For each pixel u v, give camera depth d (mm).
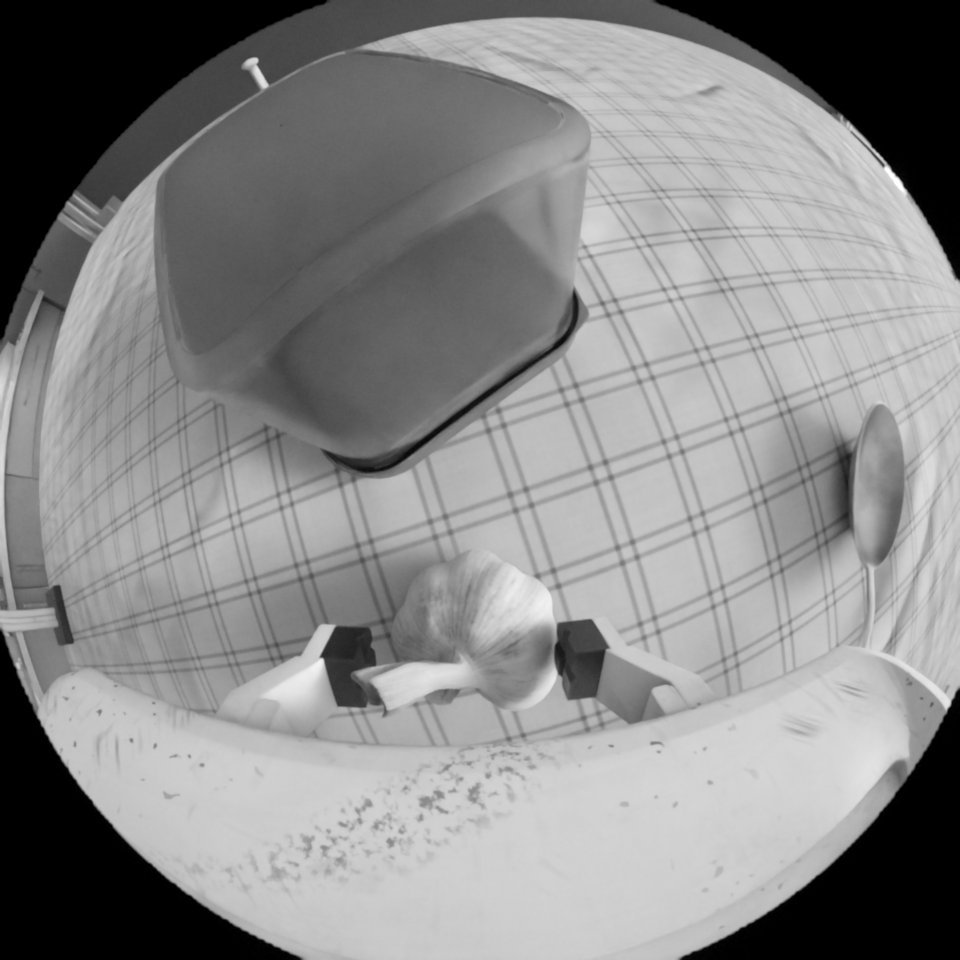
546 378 136
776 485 125
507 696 89
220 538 143
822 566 119
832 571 118
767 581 122
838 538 119
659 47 162
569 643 84
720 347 131
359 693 77
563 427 134
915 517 112
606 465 132
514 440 135
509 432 136
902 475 100
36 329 325
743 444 127
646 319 135
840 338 126
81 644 152
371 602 135
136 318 167
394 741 129
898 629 108
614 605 127
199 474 147
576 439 133
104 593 150
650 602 126
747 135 141
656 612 125
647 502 129
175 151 212
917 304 118
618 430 132
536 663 93
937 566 105
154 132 134
